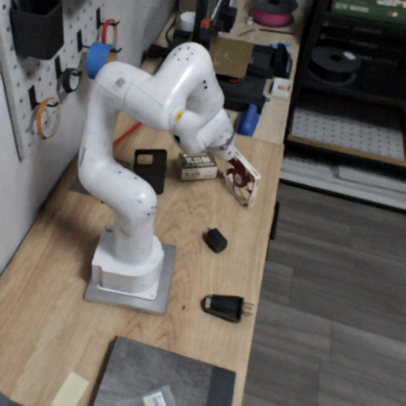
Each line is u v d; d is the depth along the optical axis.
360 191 2.275
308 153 2.398
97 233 1.156
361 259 2.063
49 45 0.841
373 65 2.045
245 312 0.996
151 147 1.381
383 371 1.718
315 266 2.032
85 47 1.154
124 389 0.862
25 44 0.850
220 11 1.597
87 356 0.940
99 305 1.019
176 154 1.362
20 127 0.968
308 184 2.301
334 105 2.356
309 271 2.014
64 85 1.062
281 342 1.788
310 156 2.392
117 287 1.012
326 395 1.654
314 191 2.345
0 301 1.021
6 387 0.894
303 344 1.784
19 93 0.930
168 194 1.252
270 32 1.996
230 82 1.649
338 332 1.821
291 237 2.140
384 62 2.021
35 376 0.910
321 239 2.136
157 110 0.758
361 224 2.202
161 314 1.000
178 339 0.968
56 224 1.173
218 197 1.248
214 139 0.994
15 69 0.893
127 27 1.568
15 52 0.878
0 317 0.995
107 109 0.842
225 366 0.931
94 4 1.189
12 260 1.095
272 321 1.848
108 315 1.003
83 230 1.161
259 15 2.038
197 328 0.986
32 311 1.006
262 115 1.594
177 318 1.001
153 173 1.192
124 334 0.974
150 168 1.179
